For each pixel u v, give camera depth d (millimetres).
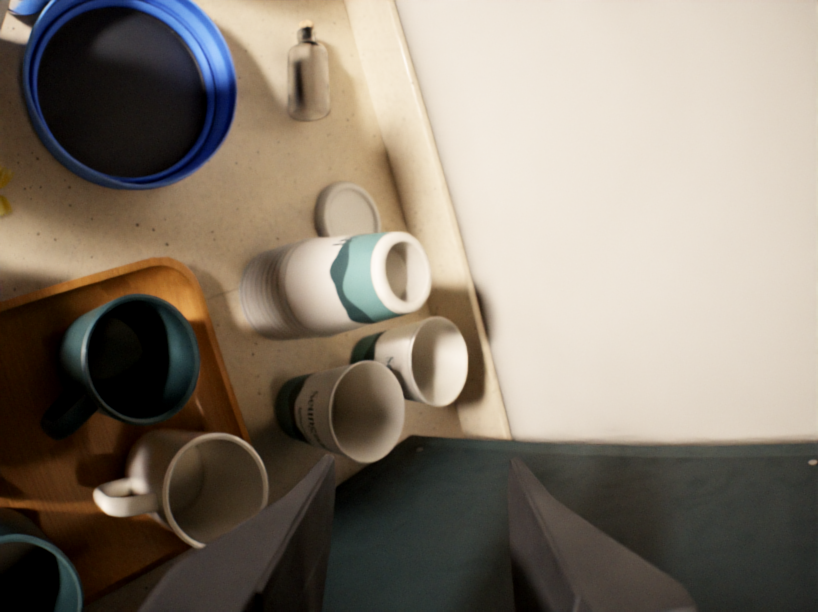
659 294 485
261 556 105
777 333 421
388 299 376
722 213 428
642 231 479
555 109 497
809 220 380
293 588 115
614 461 404
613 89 456
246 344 467
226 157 468
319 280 400
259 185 491
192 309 420
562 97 489
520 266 571
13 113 330
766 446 346
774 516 271
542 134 513
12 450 310
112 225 388
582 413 572
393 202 618
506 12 494
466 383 640
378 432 471
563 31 467
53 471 330
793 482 292
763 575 231
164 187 423
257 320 460
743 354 447
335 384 417
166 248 421
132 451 366
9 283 325
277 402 474
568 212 520
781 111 370
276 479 472
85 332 287
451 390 527
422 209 608
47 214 349
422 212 609
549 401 595
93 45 373
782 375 426
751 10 359
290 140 521
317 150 545
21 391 321
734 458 346
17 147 333
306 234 526
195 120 444
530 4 477
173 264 406
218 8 468
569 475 406
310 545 130
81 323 311
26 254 336
